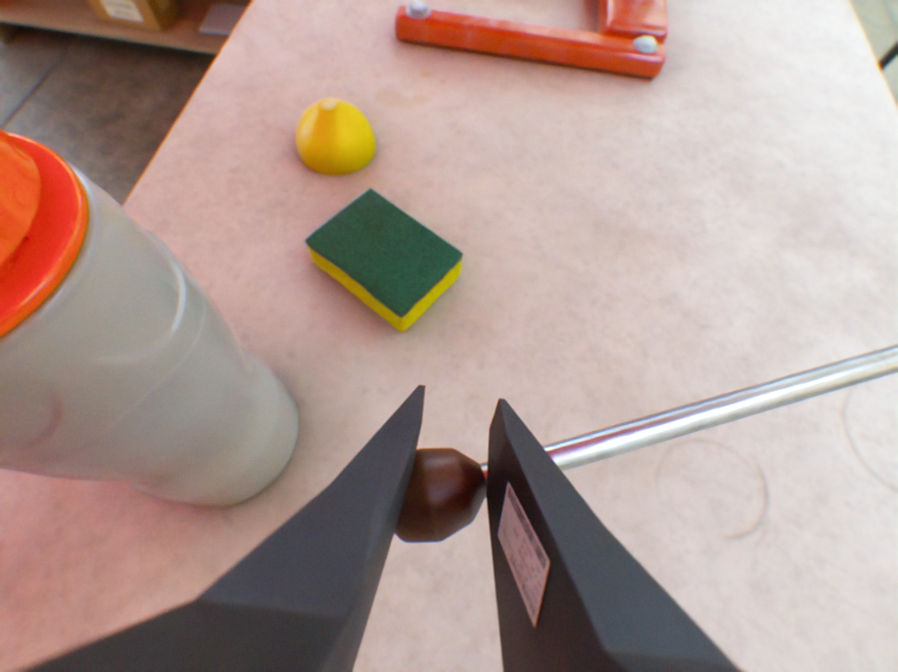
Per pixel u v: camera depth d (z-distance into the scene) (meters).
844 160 0.364
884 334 0.292
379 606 0.210
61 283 0.091
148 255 0.116
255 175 0.322
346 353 0.265
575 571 0.061
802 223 0.331
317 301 0.280
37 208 0.089
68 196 0.097
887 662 0.211
